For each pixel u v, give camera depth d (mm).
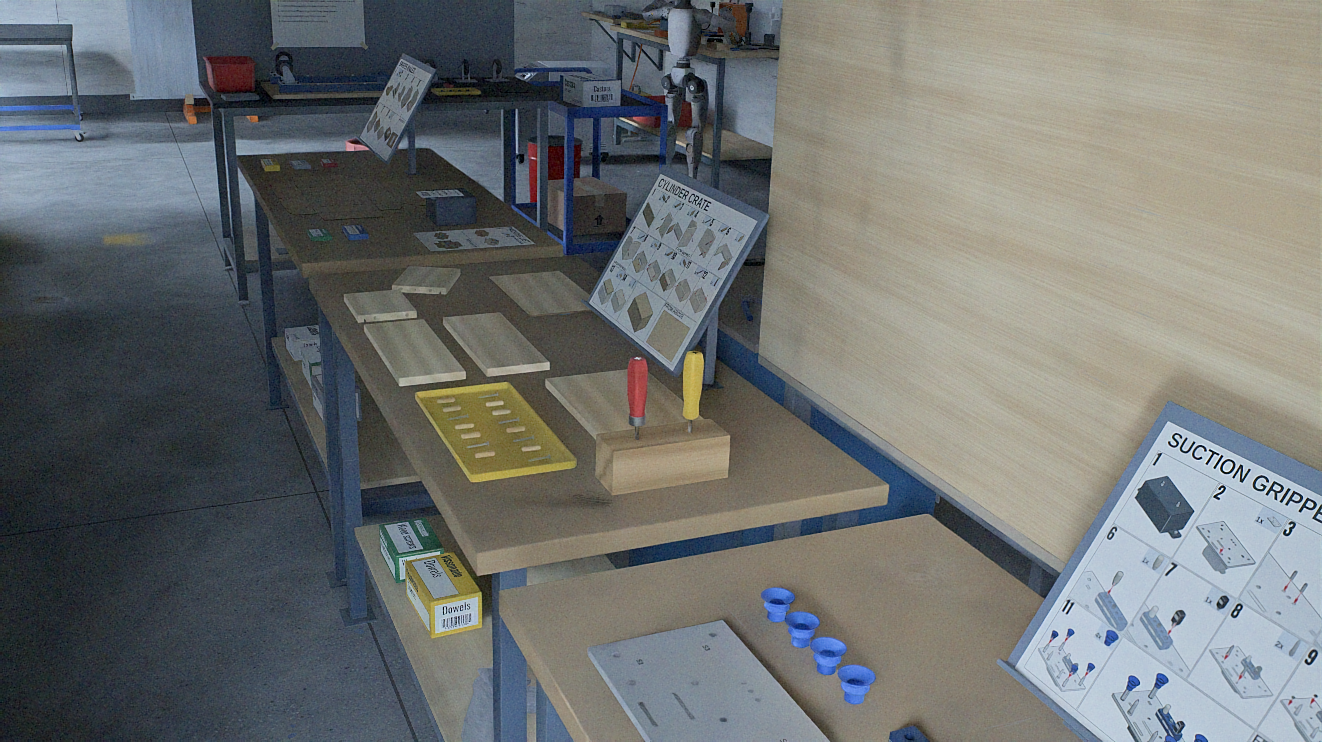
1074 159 1557
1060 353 1619
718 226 2269
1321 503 1117
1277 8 1268
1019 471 1721
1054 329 1625
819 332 2177
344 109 5385
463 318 2551
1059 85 1567
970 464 1821
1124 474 1294
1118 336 1521
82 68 9845
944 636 1512
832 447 2039
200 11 5615
